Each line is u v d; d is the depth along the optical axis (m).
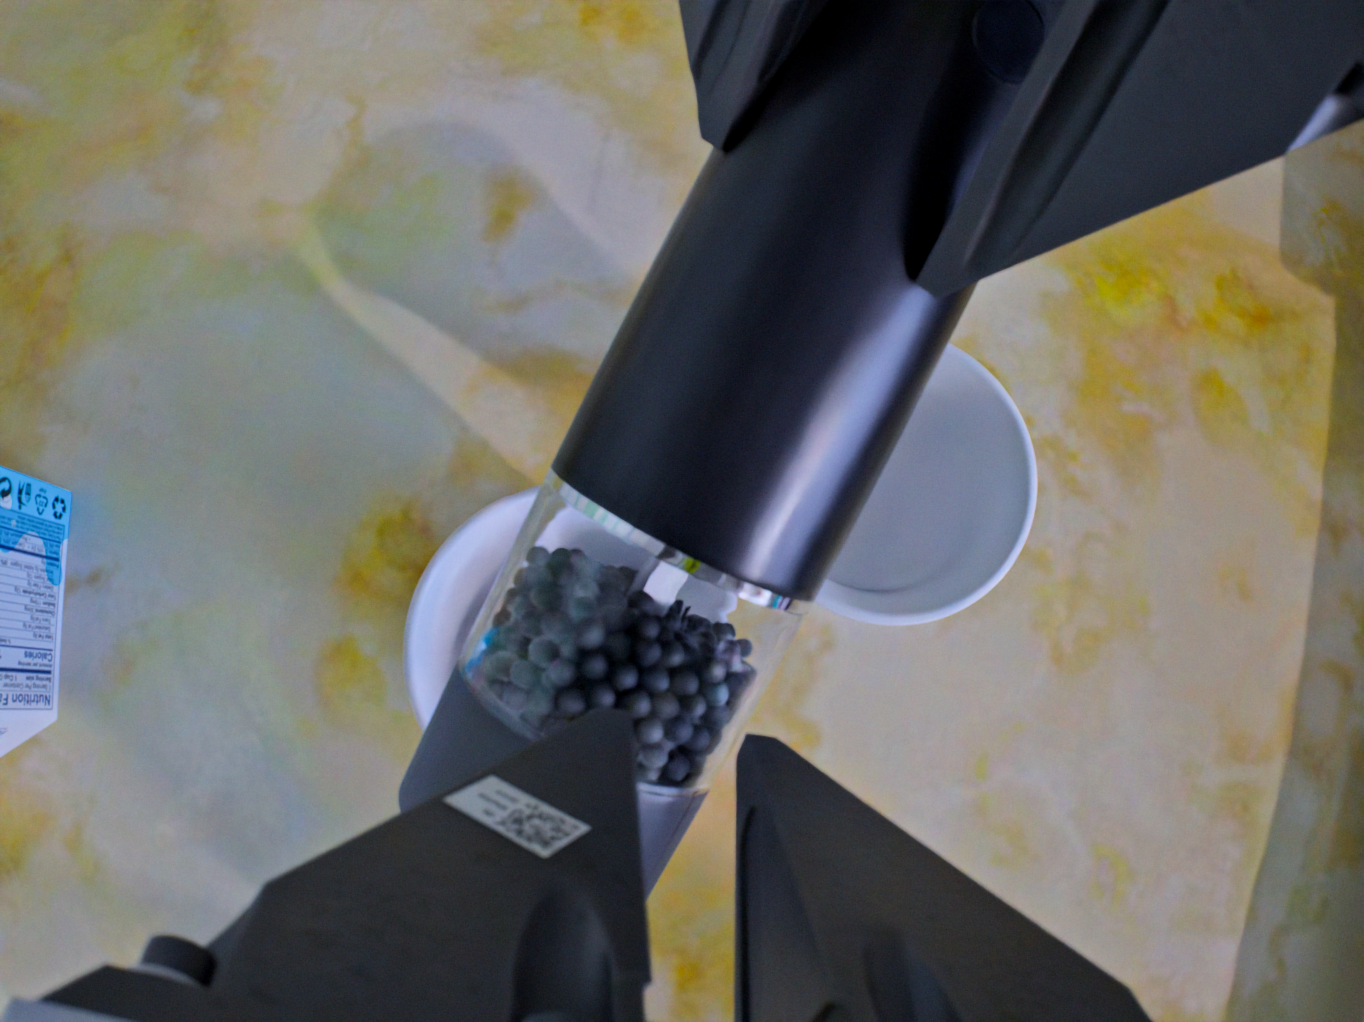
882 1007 0.074
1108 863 0.285
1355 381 0.319
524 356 0.315
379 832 0.078
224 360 0.314
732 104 0.134
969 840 0.287
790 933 0.084
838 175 0.128
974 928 0.084
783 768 0.111
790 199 0.130
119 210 0.326
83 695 0.291
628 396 0.139
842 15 0.129
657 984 0.278
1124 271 0.325
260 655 0.295
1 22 0.344
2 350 0.314
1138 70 0.096
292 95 0.335
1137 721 0.294
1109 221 0.108
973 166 0.130
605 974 0.069
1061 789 0.290
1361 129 0.342
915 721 0.294
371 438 0.309
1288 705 0.295
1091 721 0.294
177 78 0.337
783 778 0.108
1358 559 0.306
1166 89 0.095
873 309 0.131
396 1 0.344
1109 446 0.312
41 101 0.336
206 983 0.057
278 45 0.340
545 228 0.324
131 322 0.317
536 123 0.332
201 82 0.337
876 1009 0.073
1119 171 0.104
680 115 0.334
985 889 0.091
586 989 0.069
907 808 0.289
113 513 0.303
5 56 0.340
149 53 0.340
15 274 0.320
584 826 0.088
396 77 0.336
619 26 0.341
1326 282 0.327
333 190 0.327
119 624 0.296
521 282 0.320
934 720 0.294
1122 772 0.291
